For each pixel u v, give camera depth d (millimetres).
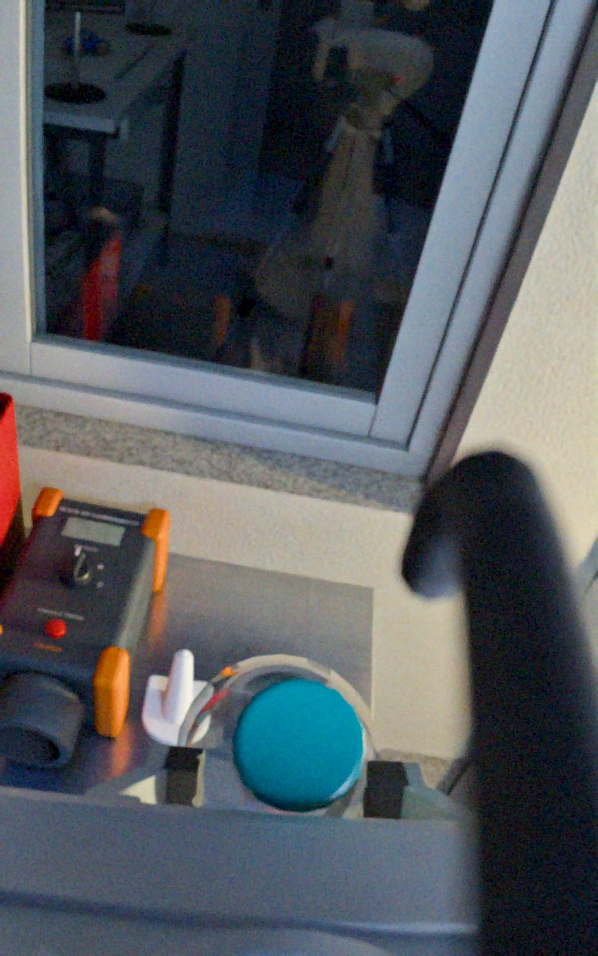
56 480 797
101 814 161
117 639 655
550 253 596
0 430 655
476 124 602
